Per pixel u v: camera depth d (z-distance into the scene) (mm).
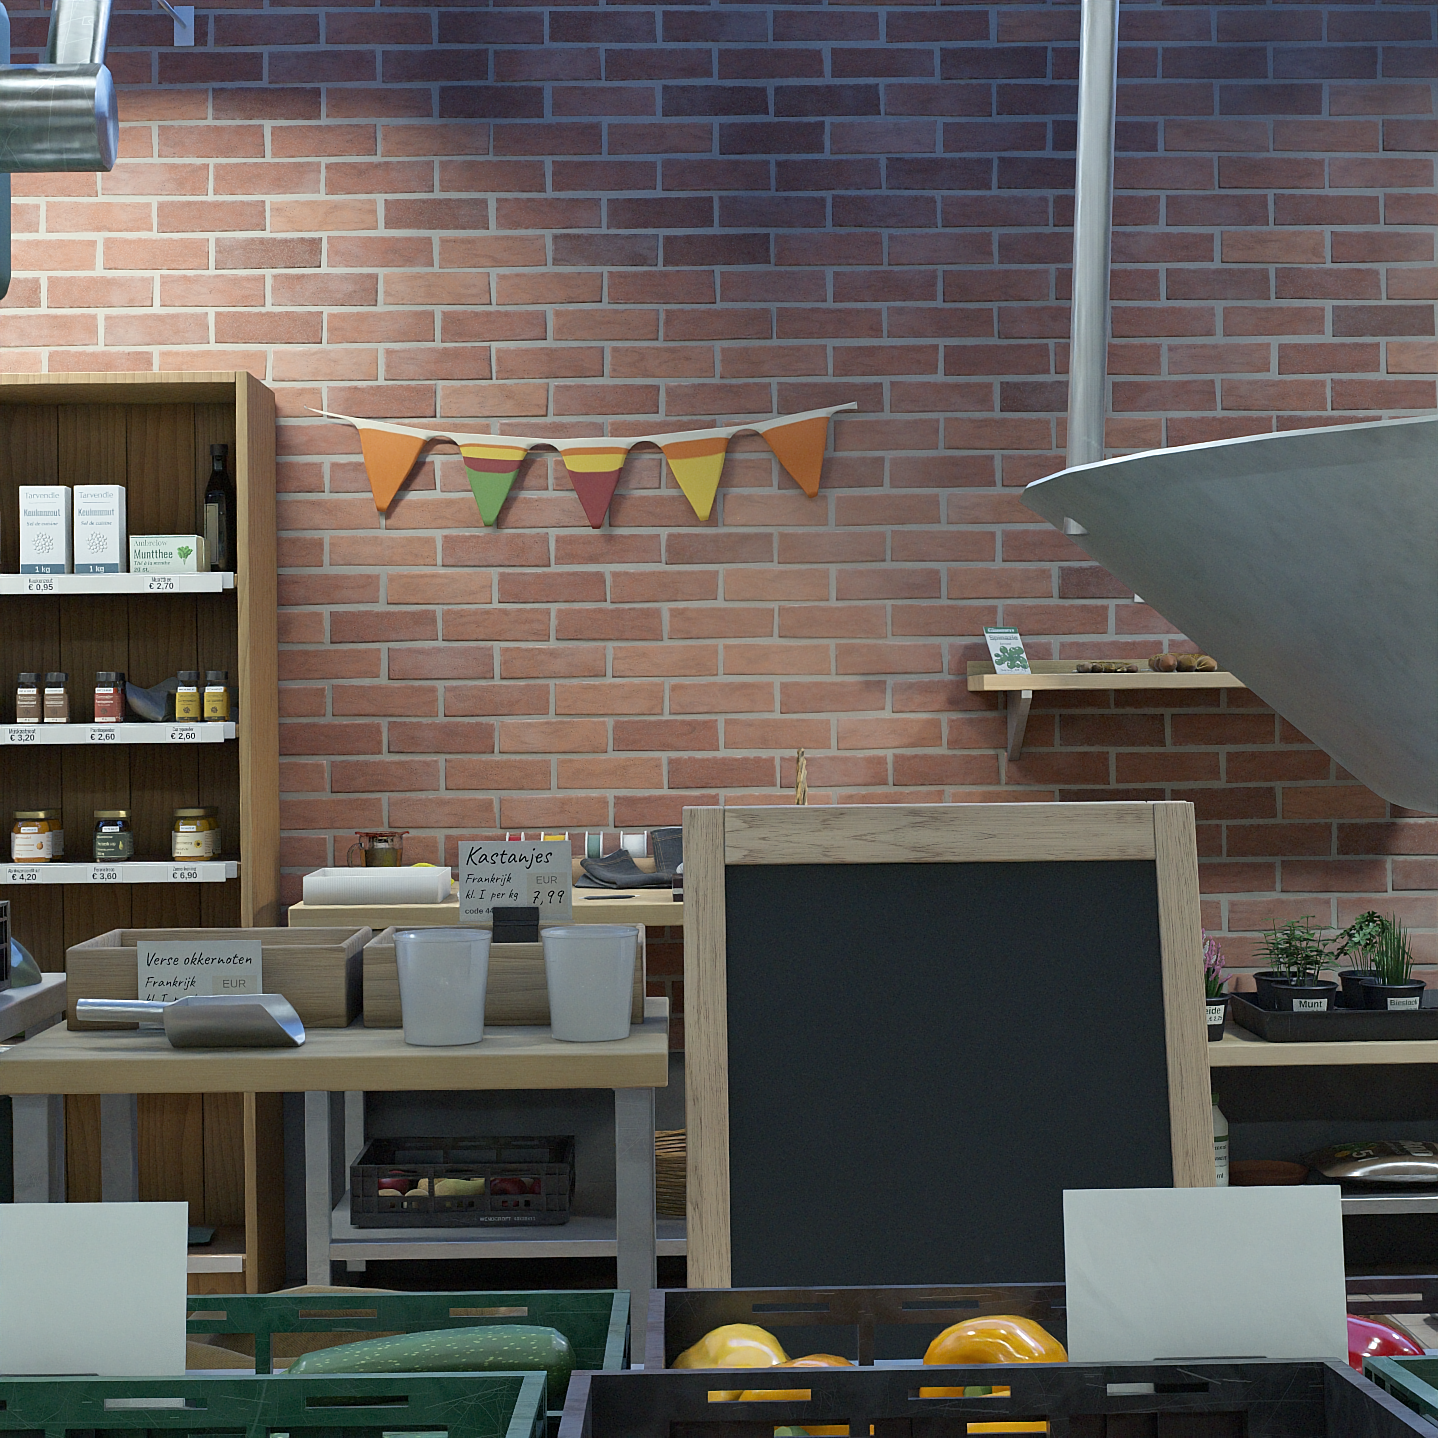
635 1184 2761
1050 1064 2889
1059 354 4922
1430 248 4938
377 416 4894
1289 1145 4938
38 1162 2747
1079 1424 1278
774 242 4911
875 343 4917
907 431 4918
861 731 4918
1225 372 4931
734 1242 2834
